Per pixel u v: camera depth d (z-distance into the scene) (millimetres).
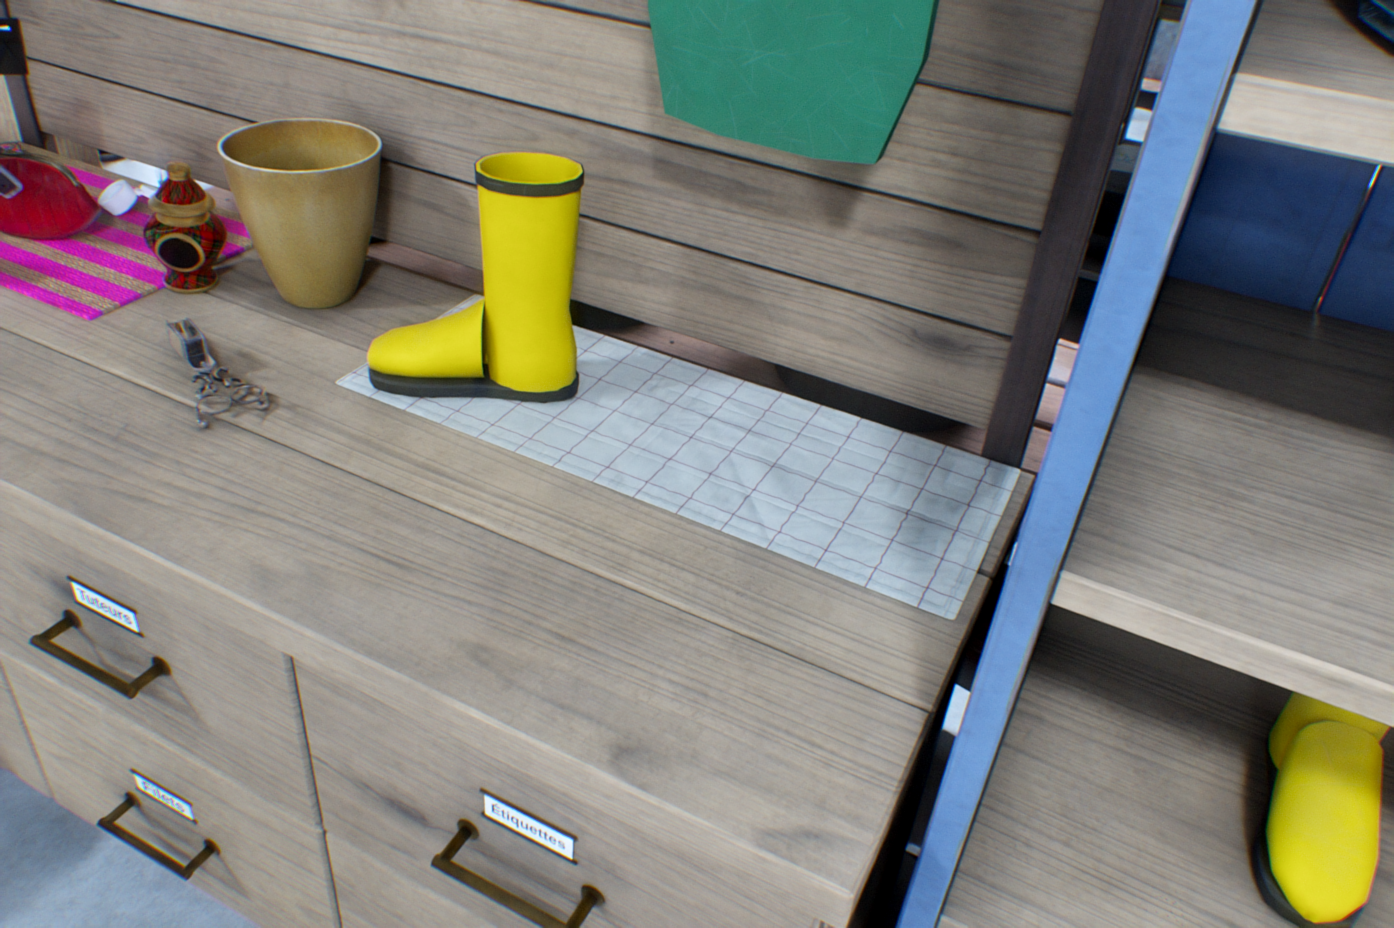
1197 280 832
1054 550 528
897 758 688
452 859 863
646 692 719
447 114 1083
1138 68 775
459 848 813
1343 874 695
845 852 629
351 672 739
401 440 933
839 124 775
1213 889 730
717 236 1006
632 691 718
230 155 1056
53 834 1313
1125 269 449
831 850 629
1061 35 792
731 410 1007
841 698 726
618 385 1029
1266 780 810
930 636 781
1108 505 585
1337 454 643
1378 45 455
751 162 960
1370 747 736
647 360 1071
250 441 916
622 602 787
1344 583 545
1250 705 872
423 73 1072
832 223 946
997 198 870
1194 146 415
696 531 860
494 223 891
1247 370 721
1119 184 2810
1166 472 615
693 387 1036
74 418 924
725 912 723
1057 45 796
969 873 727
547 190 870
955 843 656
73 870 1276
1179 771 811
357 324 1090
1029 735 830
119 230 1216
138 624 922
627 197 1031
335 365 1024
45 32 1301
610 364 1060
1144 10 755
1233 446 643
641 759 673
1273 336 765
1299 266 795
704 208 998
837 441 977
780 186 952
